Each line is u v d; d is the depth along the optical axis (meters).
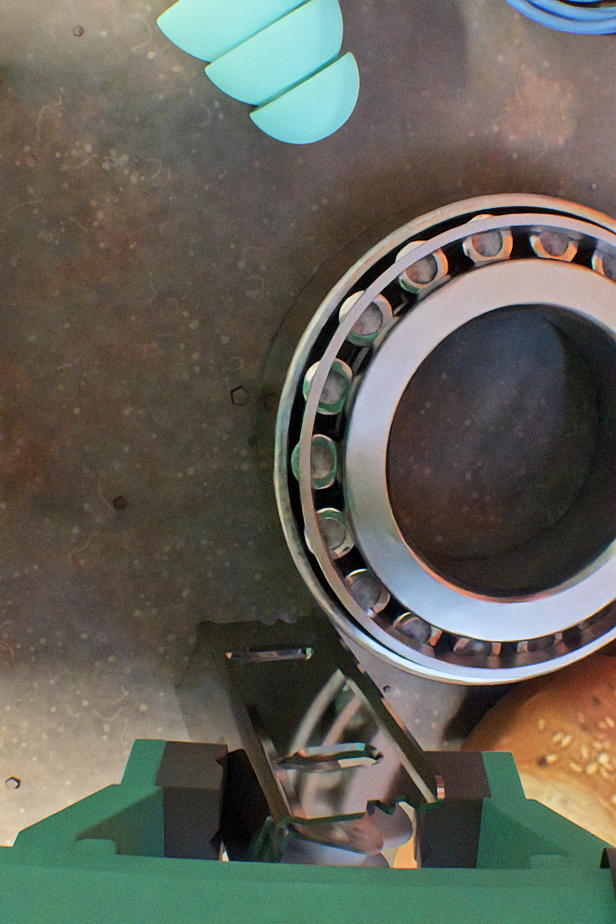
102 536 0.222
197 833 0.169
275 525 0.218
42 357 0.213
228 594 0.229
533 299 0.204
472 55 0.218
